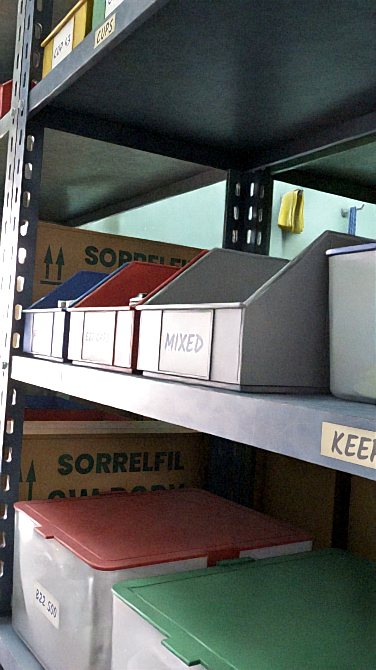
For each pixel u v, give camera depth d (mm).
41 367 759
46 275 977
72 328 709
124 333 604
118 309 607
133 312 592
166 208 2083
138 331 593
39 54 917
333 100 834
